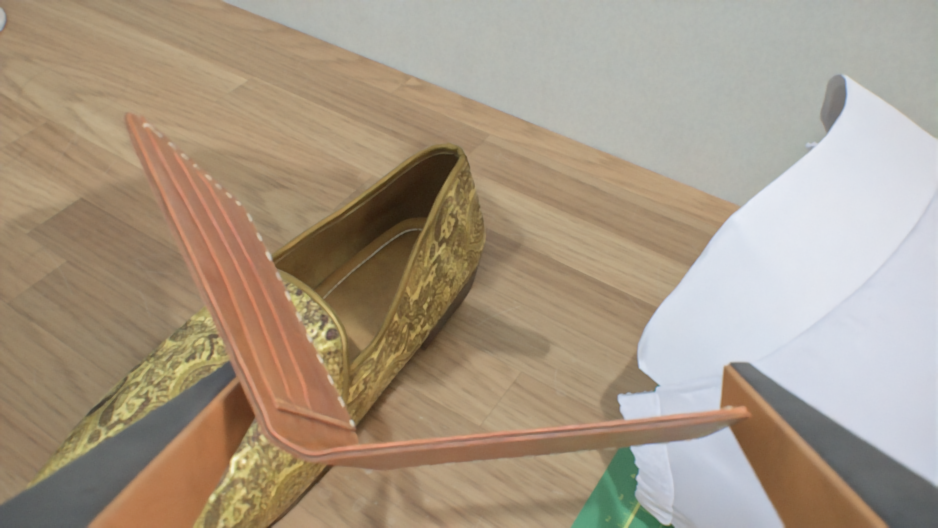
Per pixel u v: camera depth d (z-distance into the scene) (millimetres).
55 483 95
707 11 446
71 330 430
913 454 236
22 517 87
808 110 448
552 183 519
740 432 134
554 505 365
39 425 390
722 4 439
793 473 111
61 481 96
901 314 246
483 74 568
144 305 443
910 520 86
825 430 112
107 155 532
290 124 559
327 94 584
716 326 263
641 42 481
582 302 450
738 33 444
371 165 529
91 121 558
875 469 99
